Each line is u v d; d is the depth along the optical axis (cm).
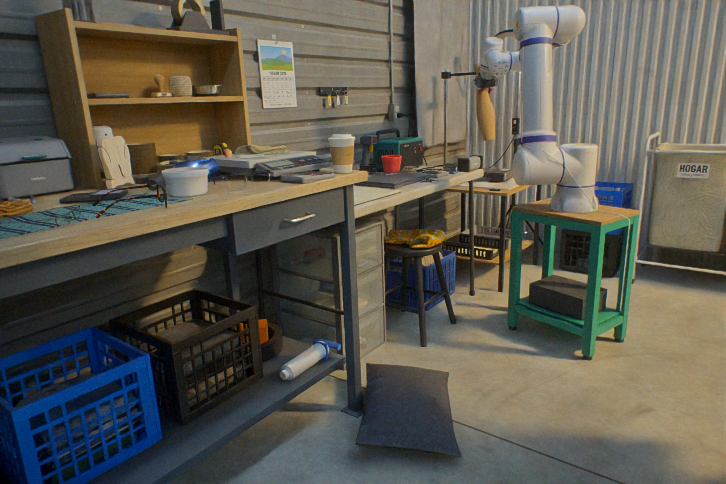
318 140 266.0
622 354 229.7
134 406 147.1
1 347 163.4
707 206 284.9
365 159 278.7
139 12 182.6
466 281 326.2
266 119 235.8
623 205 318.1
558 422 184.1
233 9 213.9
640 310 274.6
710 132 309.4
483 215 409.7
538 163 219.9
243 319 168.5
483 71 292.5
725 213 288.0
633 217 223.4
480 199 407.0
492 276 333.5
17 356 145.3
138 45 179.3
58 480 130.4
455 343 245.1
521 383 209.5
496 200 399.3
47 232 102.3
